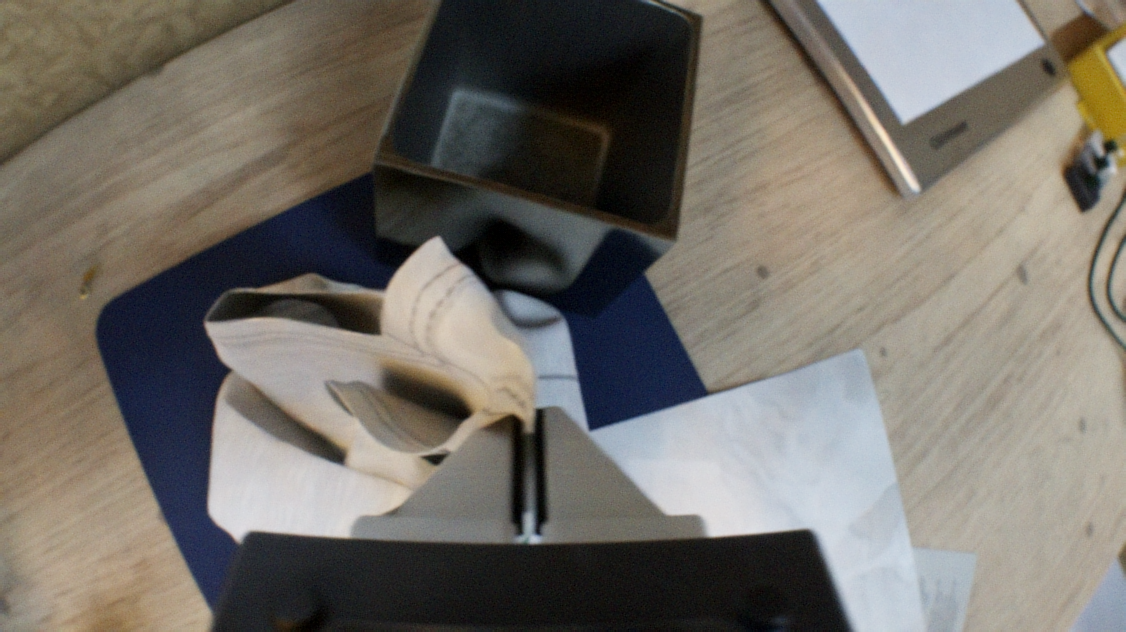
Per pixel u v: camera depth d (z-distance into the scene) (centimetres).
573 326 32.1
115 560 25.5
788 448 32.9
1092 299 40.8
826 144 38.1
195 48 31.9
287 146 31.7
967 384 36.5
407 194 23.2
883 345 35.7
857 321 35.6
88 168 29.3
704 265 34.5
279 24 33.1
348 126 32.5
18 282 27.2
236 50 32.3
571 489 10.6
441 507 10.2
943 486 34.5
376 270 30.9
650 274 33.8
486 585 7.0
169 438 27.2
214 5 30.3
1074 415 38.2
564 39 28.0
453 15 26.5
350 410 20.6
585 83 30.4
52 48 24.8
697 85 37.1
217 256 29.5
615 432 31.1
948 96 38.8
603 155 33.0
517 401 11.9
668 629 5.3
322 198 31.1
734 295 34.4
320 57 33.1
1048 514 35.9
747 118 37.3
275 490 25.5
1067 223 42.4
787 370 34.1
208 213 30.2
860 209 37.5
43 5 22.1
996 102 40.3
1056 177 43.3
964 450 35.4
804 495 32.5
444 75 28.4
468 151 31.9
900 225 37.9
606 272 26.3
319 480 25.5
